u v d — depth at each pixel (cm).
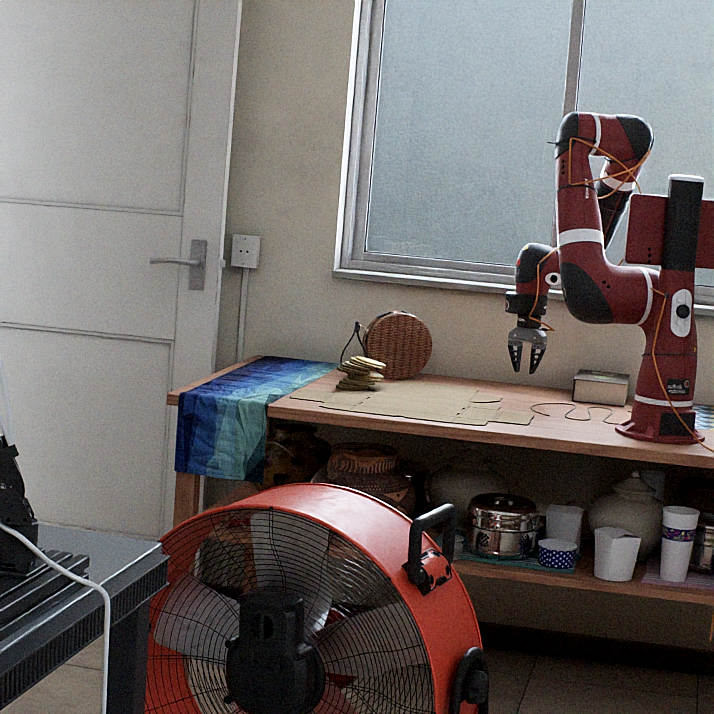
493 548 371.8
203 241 425.6
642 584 361.8
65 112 429.7
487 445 433.3
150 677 300.0
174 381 432.6
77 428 440.9
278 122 434.5
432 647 264.9
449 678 269.2
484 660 276.4
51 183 433.0
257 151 436.9
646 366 360.9
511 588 436.9
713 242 363.7
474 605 439.8
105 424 439.2
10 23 429.3
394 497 380.3
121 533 441.8
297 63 431.3
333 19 427.7
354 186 440.7
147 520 440.6
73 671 392.7
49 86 429.6
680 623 427.9
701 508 385.2
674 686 417.1
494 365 430.1
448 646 270.7
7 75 431.4
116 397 437.5
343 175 435.2
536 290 395.2
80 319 435.3
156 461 437.8
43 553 204.8
